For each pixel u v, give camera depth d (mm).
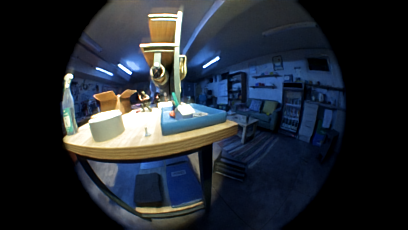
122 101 360
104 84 1976
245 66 2814
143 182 444
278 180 500
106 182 293
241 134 1564
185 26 1060
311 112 756
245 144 1421
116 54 1144
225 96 4090
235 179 737
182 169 723
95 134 78
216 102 5066
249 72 2698
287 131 1301
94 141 76
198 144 166
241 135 1541
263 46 1503
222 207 412
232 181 717
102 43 484
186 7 604
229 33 1280
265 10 416
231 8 501
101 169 417
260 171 751
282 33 736
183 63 610
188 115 207
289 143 1065
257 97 2596
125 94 367
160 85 674
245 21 830
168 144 138
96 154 62
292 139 1139
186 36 1391
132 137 138
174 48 403
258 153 1100
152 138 145
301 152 689
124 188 400
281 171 601
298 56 978
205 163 248
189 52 1834
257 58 2254
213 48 2008
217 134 184
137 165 864
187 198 403
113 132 119
